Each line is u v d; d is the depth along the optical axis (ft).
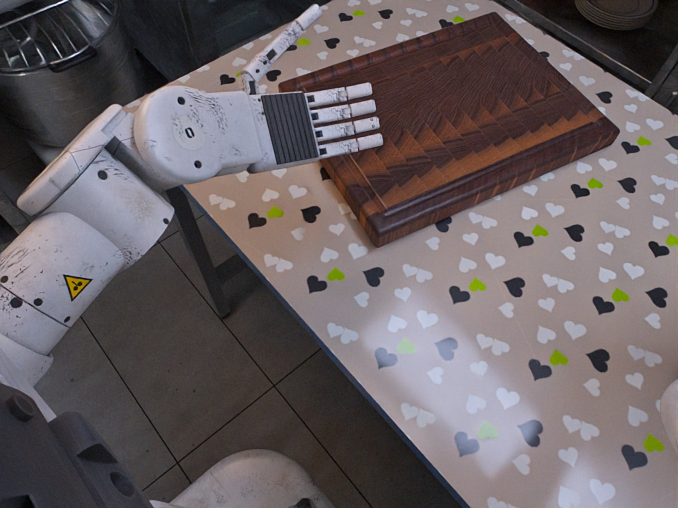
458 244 2.411
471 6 3.330
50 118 4.359
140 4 5.233
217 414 4.537
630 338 2.190
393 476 4.311
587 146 2.595
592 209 2.529
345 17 3.246
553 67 2.861
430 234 2.435
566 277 2.333
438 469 1.911
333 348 2.140
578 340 2.181
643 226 2.484
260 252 2.366
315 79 2.786
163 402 4.580
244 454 3.211
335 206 2.506
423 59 2.872
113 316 4.984
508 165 2.514
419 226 2.400
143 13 5.319
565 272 2.346
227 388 4.655
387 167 2.474
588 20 4.420
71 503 0.303
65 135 4.538
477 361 2.125
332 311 2.225
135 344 4.846
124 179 1.405
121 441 4.407
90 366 4.731
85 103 4.368
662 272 2.357
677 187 2.610
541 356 2.141
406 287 2.291
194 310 5.034
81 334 4.886
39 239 1.308
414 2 3.338
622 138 2.772
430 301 2.259
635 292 2.302
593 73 3.030
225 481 3.120
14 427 0.311
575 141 2.584
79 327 4.921
